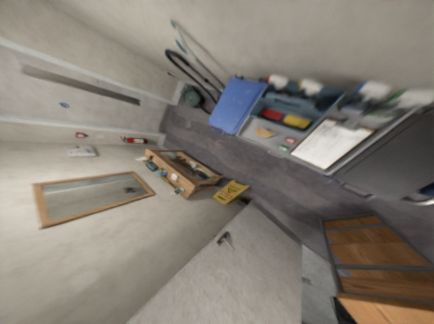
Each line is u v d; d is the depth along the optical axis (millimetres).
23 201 979
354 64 521
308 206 1551
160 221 1232
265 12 445
